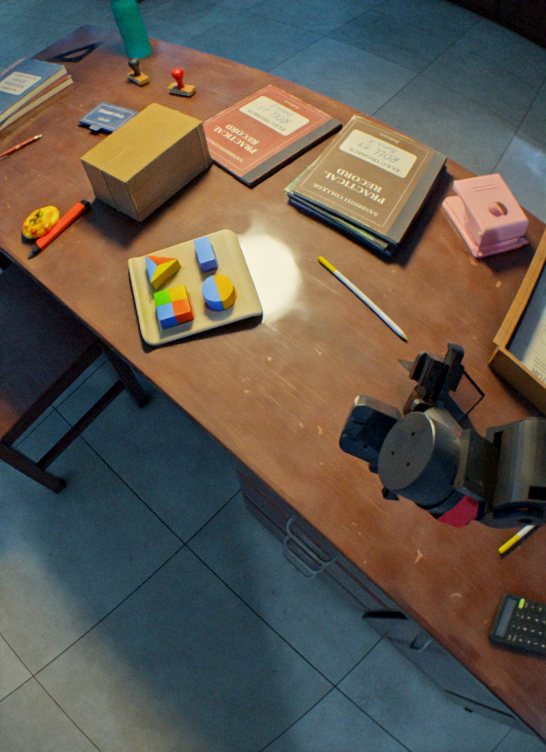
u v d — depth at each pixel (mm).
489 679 449
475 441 313
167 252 862
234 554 1332
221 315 779
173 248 860
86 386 1680
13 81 1230
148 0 2898
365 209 765
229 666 1197
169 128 862
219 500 1410
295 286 784
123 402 1620
